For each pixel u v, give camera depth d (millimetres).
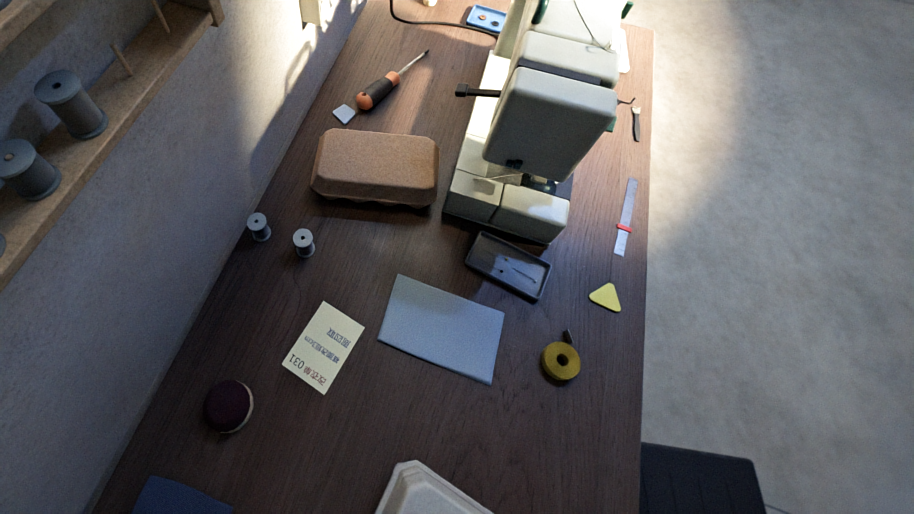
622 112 850
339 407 592
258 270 689
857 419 1239
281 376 612
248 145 697
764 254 1487
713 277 1447
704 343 1342
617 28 541
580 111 478
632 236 719
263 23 626
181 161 534
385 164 706
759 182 1630
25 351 392
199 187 593
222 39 540
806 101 1828
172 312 624
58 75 317
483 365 616
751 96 1841
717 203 1586
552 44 523
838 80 1887
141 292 536
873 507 1138
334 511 535
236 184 697
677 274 1452
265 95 702
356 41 947
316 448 568
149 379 618
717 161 1677
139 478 552
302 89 849
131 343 548
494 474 555
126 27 392
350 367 618
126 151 438
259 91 677
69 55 346
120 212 457
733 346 1338
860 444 1209
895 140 1728
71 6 335
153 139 472
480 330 640
